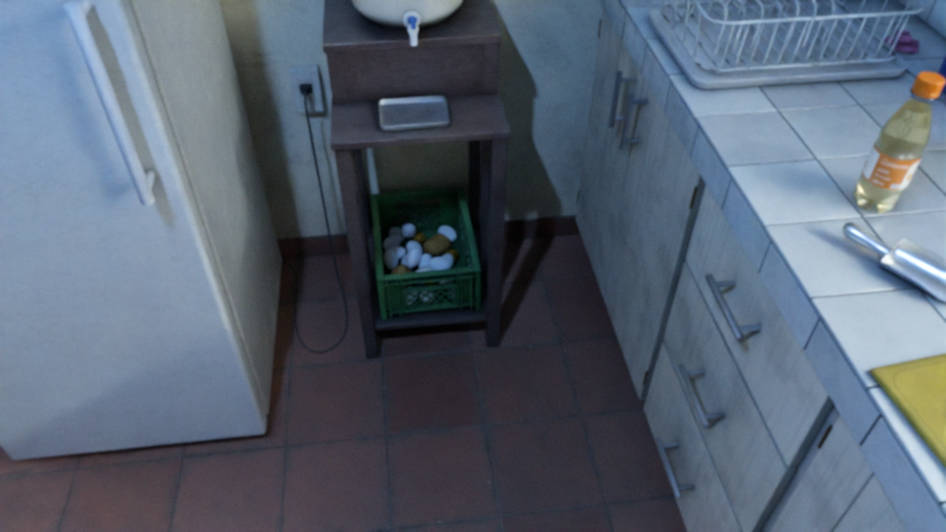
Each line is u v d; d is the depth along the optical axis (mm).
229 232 1598
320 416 1895
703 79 1333
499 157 1615
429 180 2189
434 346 2064
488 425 1876
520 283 2244
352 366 2013
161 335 1521
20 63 1091
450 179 2196
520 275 2269
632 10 1562
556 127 2115
